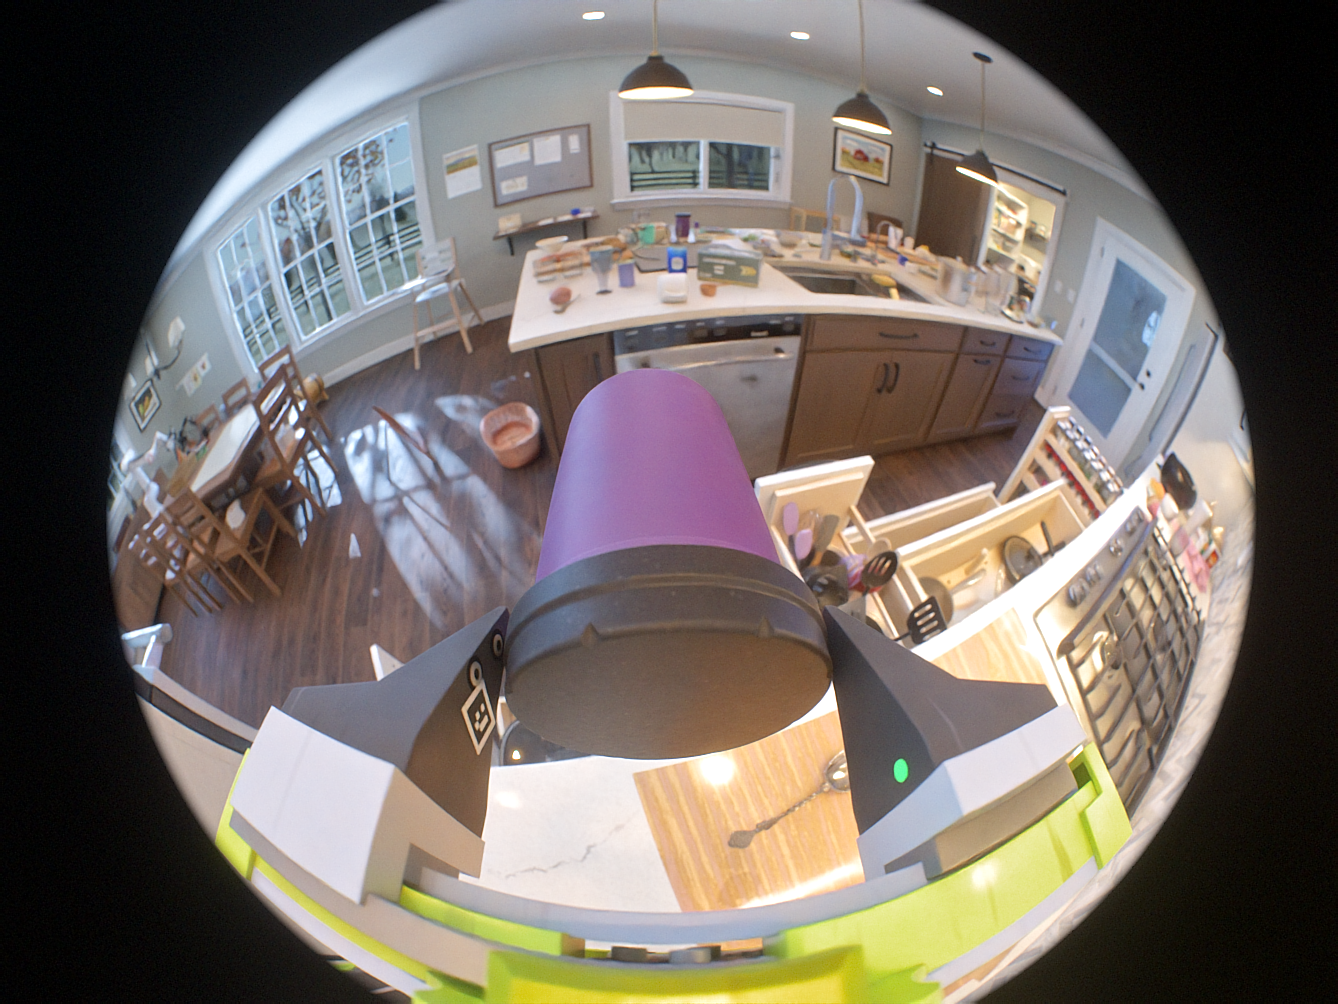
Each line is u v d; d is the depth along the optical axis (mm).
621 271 1146
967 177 2068
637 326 1088
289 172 935
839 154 2539
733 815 346
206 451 1205
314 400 2546
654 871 302
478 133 1738
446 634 1408
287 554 1602
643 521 92
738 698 87
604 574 75
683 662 74
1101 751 255
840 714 86
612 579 74
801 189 2896
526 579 1580
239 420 1322
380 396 2574
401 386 2626
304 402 1875
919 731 52
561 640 69
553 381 1147
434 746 53
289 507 1846
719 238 1696
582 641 68
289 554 1603
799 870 293
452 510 1806
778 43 1184
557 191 2470
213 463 1066
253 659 1135
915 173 2680
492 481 1919
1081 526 876
